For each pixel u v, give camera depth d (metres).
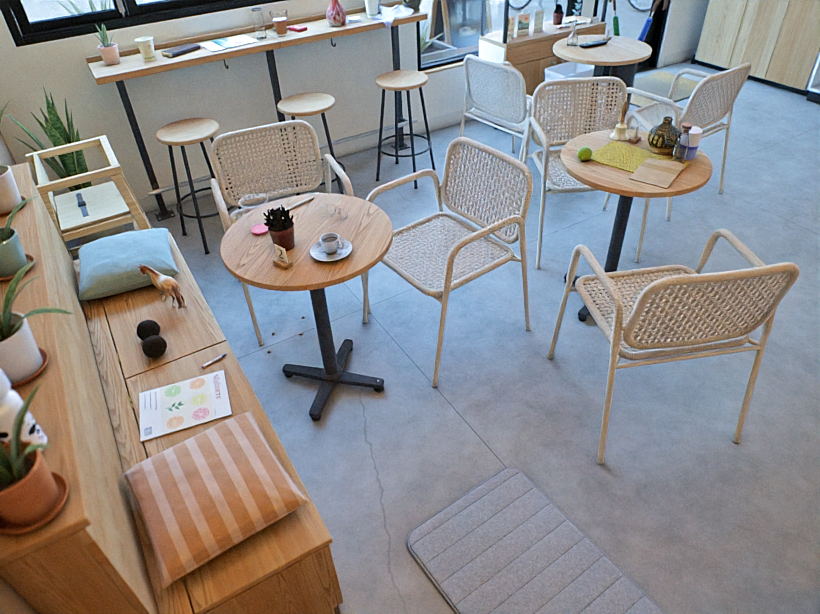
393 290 2.969
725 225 3.316
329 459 2.173
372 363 2.562
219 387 1.886
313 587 1.546
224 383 1.900
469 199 2.531
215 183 2.525
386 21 3.526
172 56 3.092
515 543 1.864
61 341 1.523
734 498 1.970
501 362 2.532
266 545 1.458
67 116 2.962
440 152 4.242
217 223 3.579
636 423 2.240
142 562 1.394
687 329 1.828
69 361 1.521
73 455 1.120
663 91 5.020
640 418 2.258
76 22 3.069
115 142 3.419
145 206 3.710
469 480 2.076
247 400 1.845
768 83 5.074
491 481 2.048
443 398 2.385
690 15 5.391
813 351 2.499
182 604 1.350
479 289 2.945
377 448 2.203
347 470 2.131
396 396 2.404
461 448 2.186
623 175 2.258
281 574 1.432
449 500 2.016
